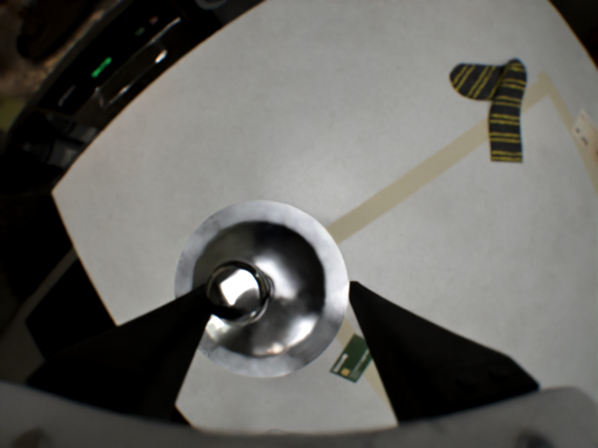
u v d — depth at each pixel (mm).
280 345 121
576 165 385
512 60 360
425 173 425
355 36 425
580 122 377
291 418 473
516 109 382
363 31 423
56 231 1148
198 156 466
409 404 55
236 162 459
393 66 421
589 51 401
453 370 53
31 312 1605
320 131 441
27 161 832
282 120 447
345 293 125
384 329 78
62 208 511
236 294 93
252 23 444
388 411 451
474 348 61
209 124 462
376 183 436
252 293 93
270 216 134
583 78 368
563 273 399
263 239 130
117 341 61
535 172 400
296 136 446
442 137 419
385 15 416
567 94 378
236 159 459
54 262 1401
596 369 389
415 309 438
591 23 1024
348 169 440
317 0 428
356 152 437
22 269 1156
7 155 735
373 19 419
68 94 615
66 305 1530
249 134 455
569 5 1043
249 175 458
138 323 72
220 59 454
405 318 83
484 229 418
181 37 717
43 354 1611
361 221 441
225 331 124
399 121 426
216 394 487
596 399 388
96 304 1490
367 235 441
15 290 1265
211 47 455
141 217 485
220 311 93
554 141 390
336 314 123
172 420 1274
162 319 77
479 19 394
